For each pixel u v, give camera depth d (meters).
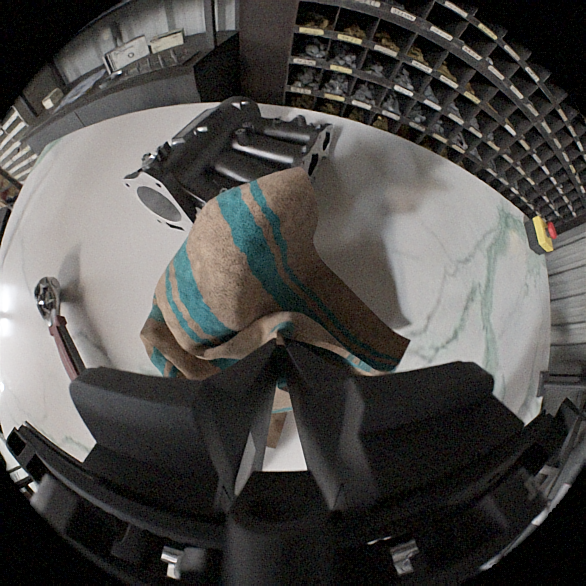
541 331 0.273
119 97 0.357
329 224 0.240
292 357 0.075
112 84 0.291
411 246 0.249
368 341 0.213
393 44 0.312
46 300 0.152
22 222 0.182
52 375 0.164
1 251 0.160
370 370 0.140
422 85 0.387
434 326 0.236
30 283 0.175
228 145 0.190
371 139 0.275
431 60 0.299
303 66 0.516
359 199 0.251
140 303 0.202
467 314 0.246
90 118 0.390
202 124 0.165
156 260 0.211
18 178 0.554
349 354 0.122
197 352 0.166
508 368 0.244
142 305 0.202
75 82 0.297
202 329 0.162
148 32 0.287
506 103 0.279
